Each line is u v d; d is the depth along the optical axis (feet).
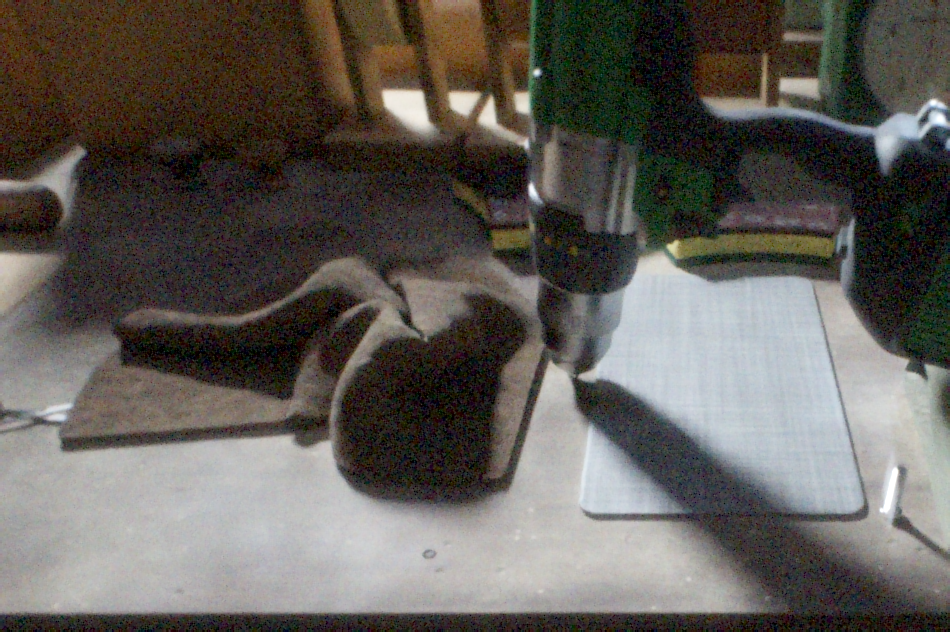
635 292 1.790
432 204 2.124
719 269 1.896
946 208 1.159
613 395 1.502
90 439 1.369
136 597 1.130
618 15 1.054
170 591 1.140
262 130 2.266
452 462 1.339
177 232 1.966
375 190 2.181
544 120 1.162
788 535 1.253
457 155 2.292
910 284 1.251
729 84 2.696
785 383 1.545
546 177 1.223
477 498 1.297
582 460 1.373
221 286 1.778
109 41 2.117
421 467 1.328
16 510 1.251
